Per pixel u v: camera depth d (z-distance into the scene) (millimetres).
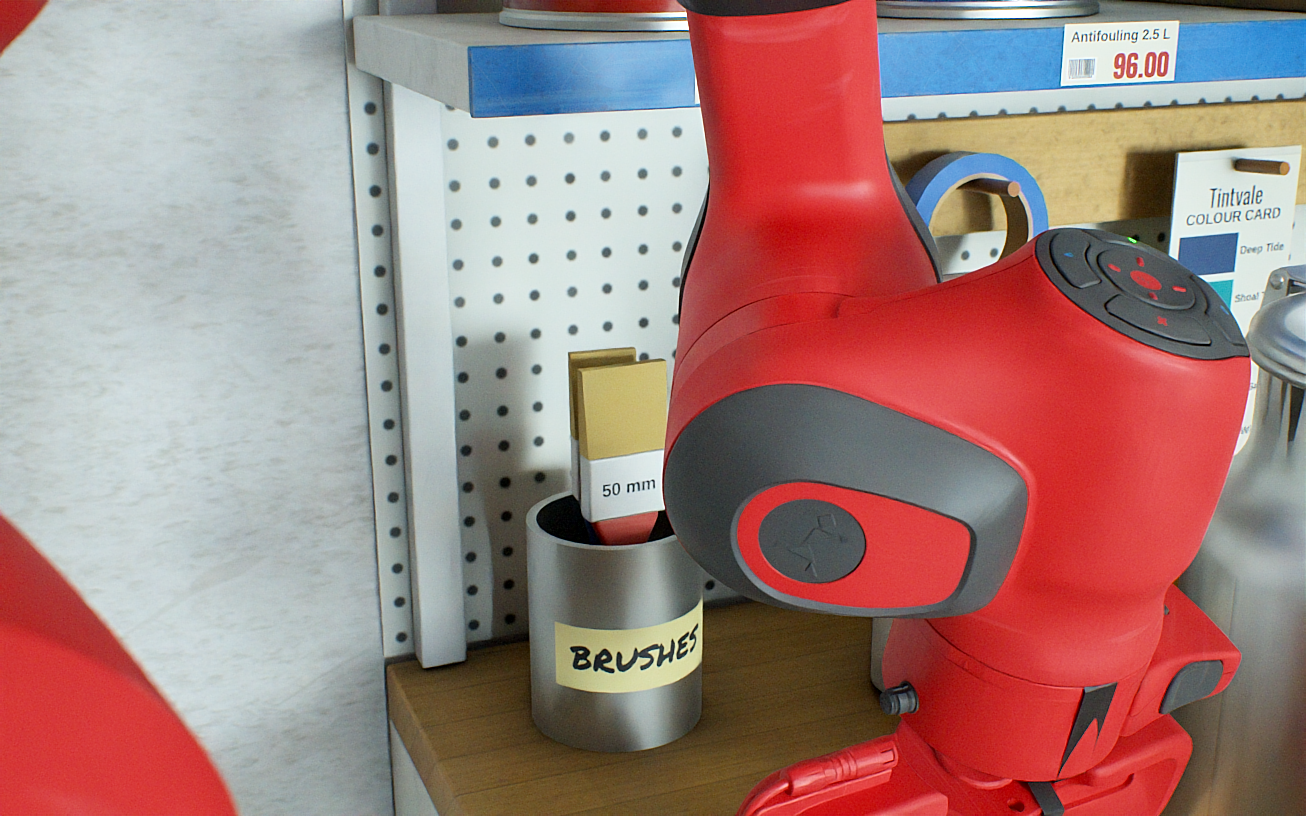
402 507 1017
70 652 144
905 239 550
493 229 987
